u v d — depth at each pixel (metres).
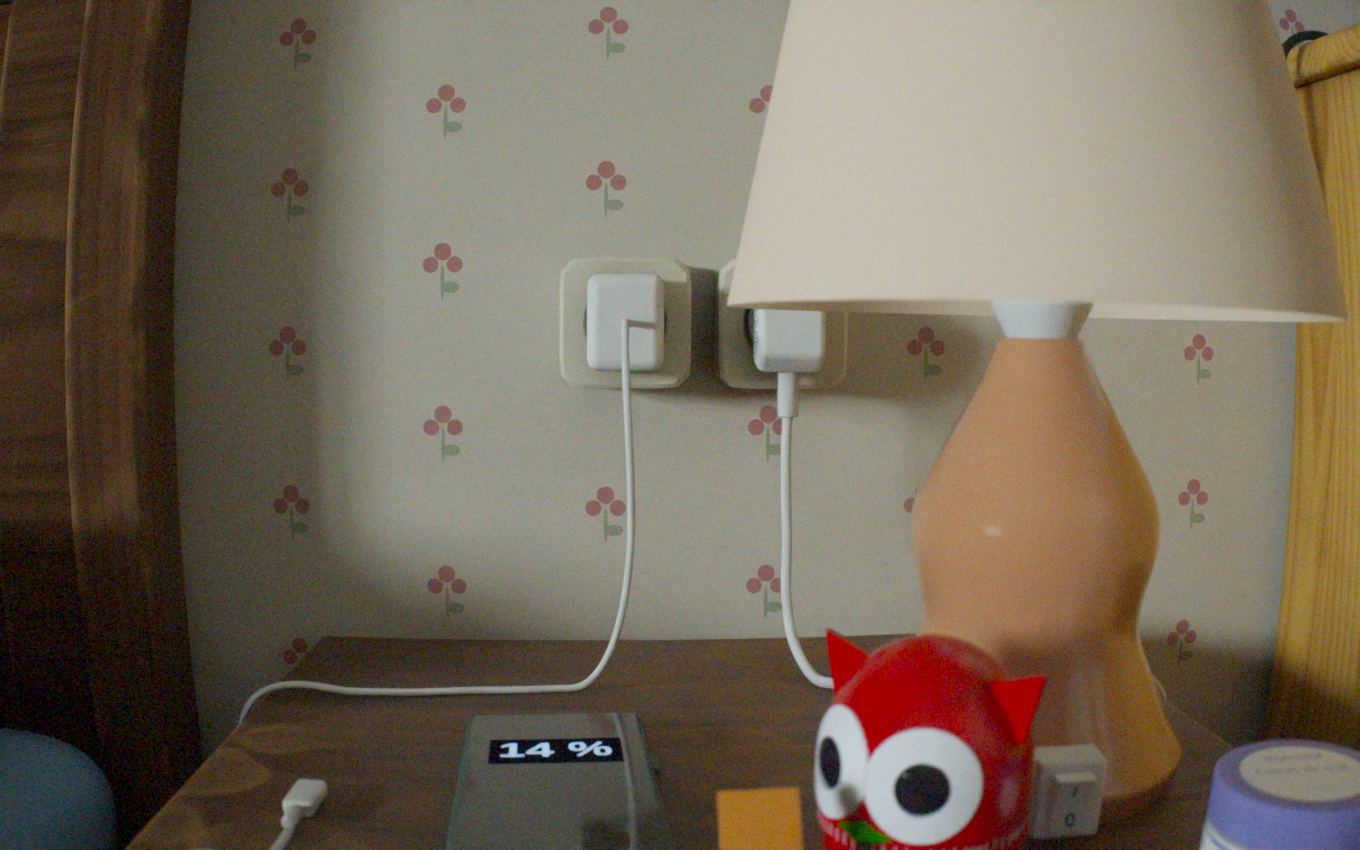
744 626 0.594
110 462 0.503
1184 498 0.605
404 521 0.578
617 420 0.581
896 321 0.586
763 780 0.386
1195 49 0.274
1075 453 0.346
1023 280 0.270
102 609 0.508
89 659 0.510
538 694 0.482
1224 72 0.275
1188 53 0.273
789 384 0.525
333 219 0.562
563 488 0.582
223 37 0.549
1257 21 0.291
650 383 0.540
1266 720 0.606
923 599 0.385
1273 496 0.610
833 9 0.322
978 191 0.278
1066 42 0.274
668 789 0.378
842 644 0.312
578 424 0.579
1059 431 0.349
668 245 0.575
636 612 0.590
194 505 0.569
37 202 0.502
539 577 0.585
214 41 0.549
